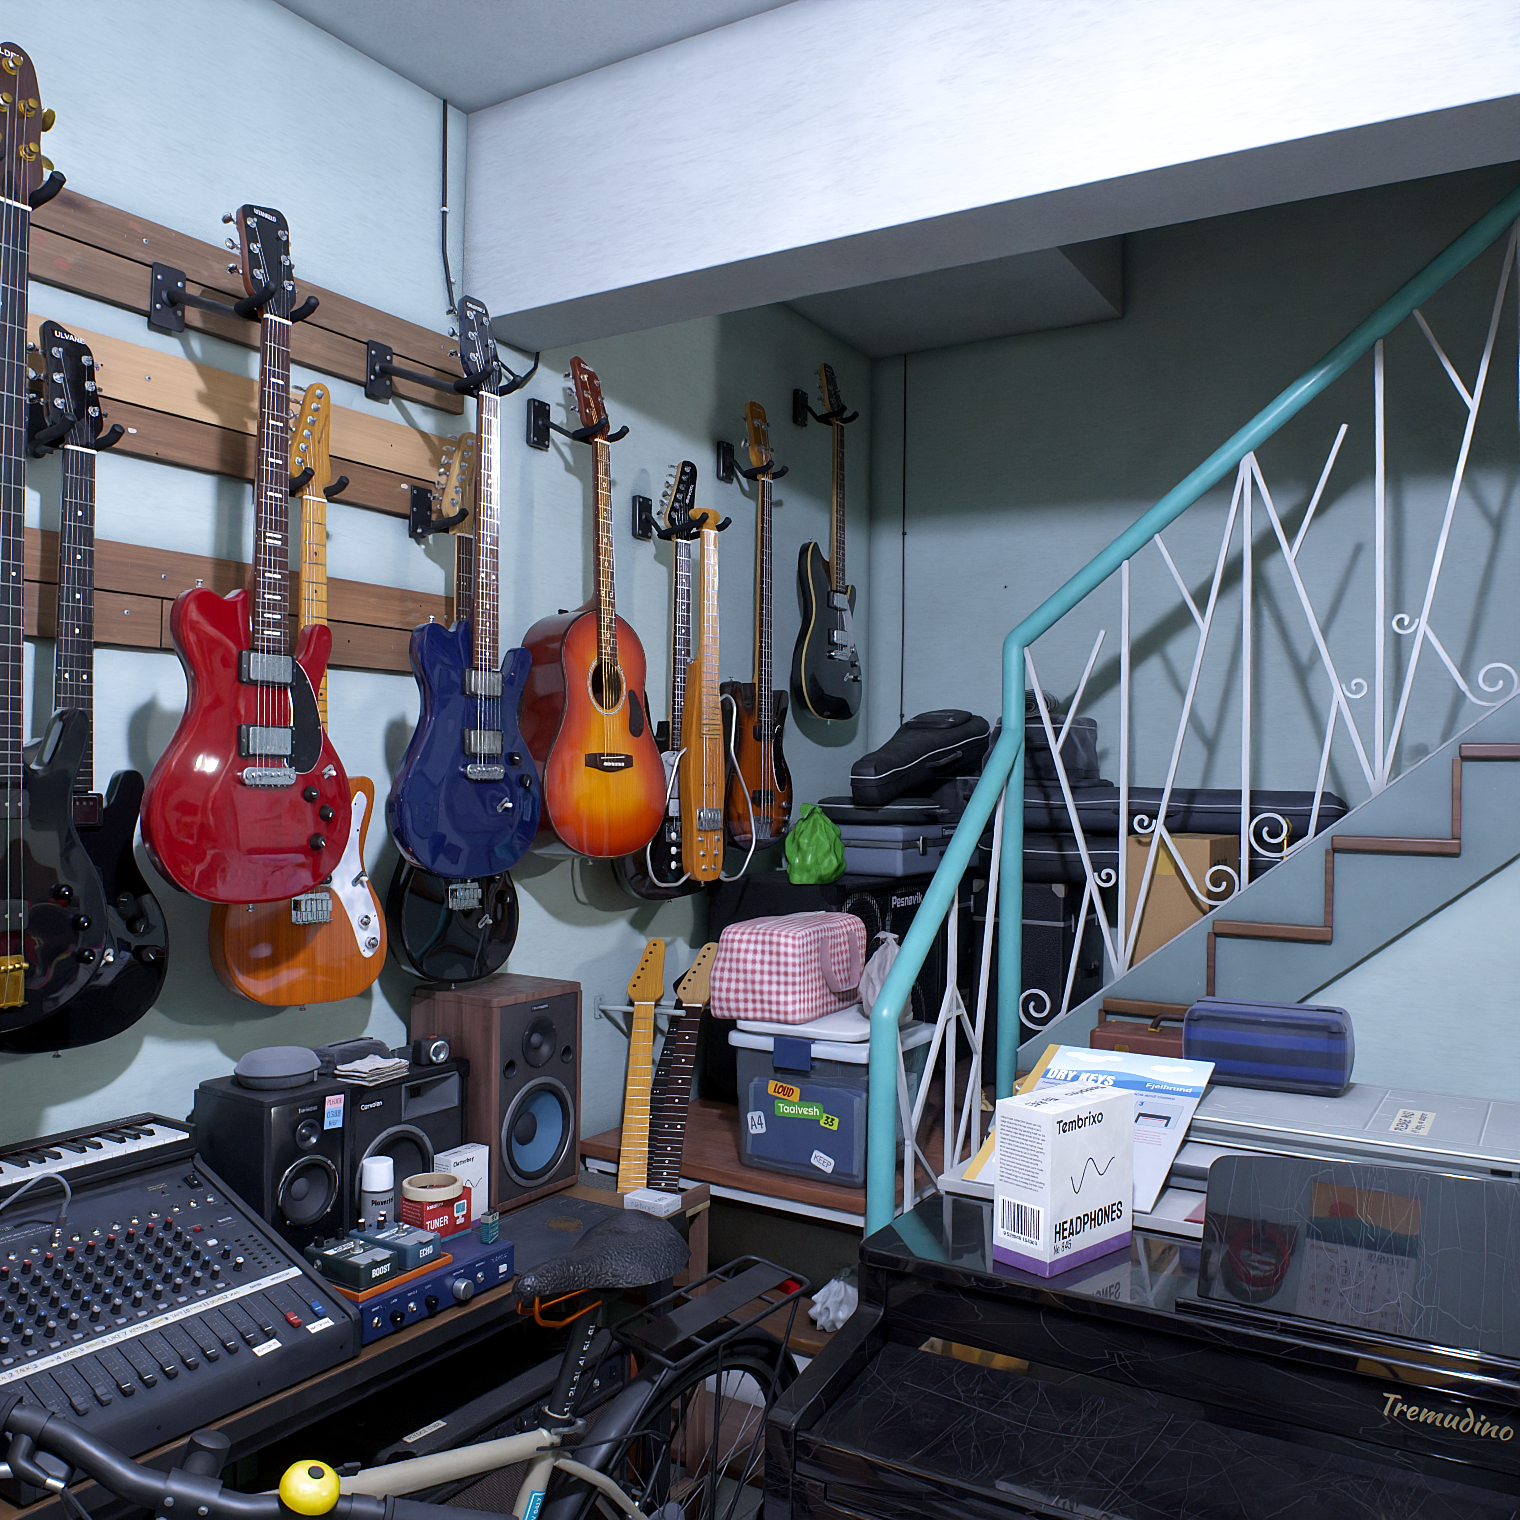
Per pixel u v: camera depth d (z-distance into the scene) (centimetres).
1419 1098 204.7
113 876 182.9
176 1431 149.8
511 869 272.2
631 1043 278.3
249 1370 158.6
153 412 199.5
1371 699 333.7
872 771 331.9
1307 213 343.7
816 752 382.3
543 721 255.7
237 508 215.0
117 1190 180.1
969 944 378.9
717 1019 325.1
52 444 178.2
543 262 247.3
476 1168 226.1
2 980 149.4
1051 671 379.2
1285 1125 189.0
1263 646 348.1
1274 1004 218.6
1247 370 351.4
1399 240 331.6
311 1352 166.7
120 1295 161.7
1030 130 196.3
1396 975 249.8
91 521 178.7
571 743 255.4
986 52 200.2
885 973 268.9
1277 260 347.6
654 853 292.5
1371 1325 139.2
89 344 190.4
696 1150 282.0
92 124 191.9
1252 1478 134.5
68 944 156.5
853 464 401.1
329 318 228.2
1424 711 327.0
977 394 392.9
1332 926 253.6
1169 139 185.1
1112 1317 149.0
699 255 228.2
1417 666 328.1
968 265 333.7
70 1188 173.3
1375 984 251.7
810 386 378.2
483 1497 204.2
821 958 273.8
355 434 233.6
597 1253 165.8
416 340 245.8
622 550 303.5
